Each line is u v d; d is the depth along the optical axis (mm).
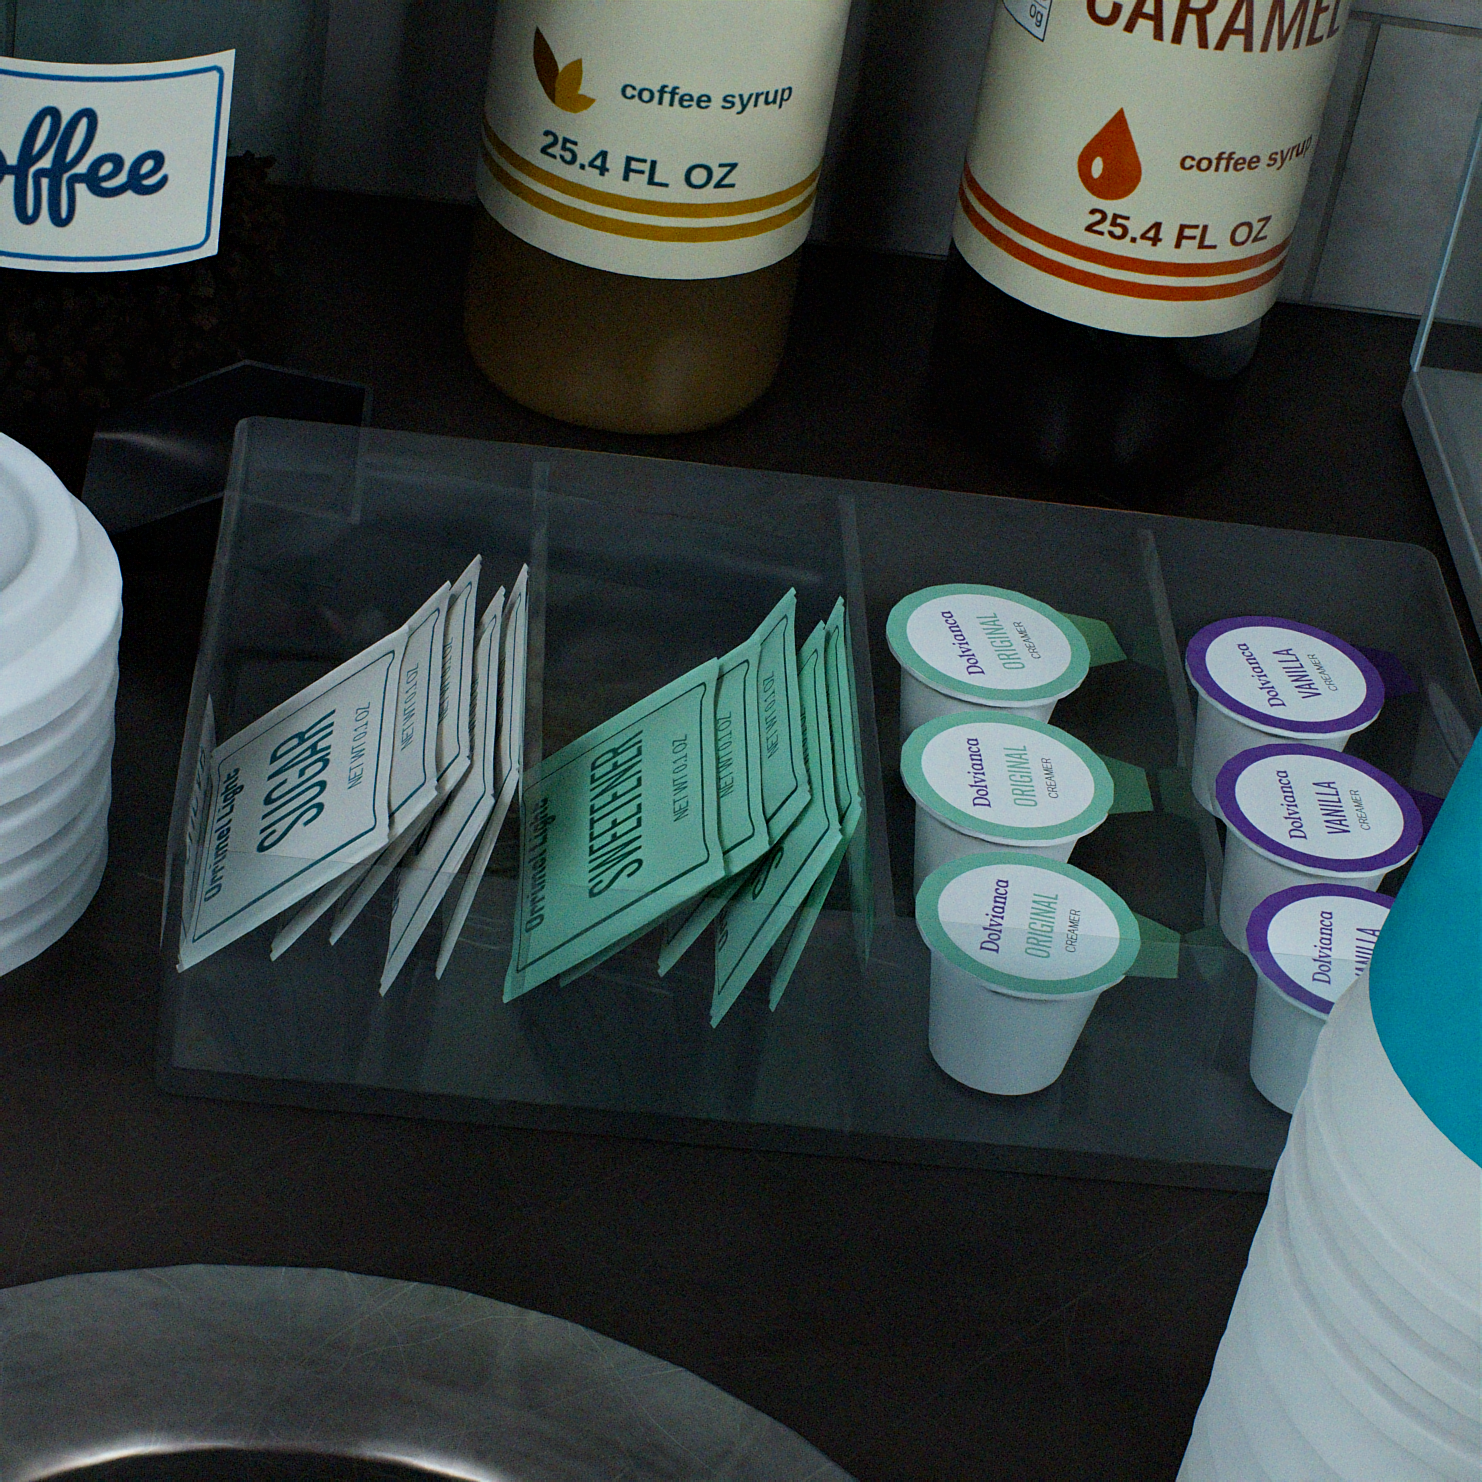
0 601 586
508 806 604
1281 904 627
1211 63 728
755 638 661
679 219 746
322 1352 551
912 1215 598
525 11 735
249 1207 577
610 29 723
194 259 728
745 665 657
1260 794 652
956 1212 601
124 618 700
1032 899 618
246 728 662
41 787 603
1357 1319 447
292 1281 563
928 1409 564
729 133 737
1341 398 838
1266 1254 479
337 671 655
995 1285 588
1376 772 663
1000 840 631
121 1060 600
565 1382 554
